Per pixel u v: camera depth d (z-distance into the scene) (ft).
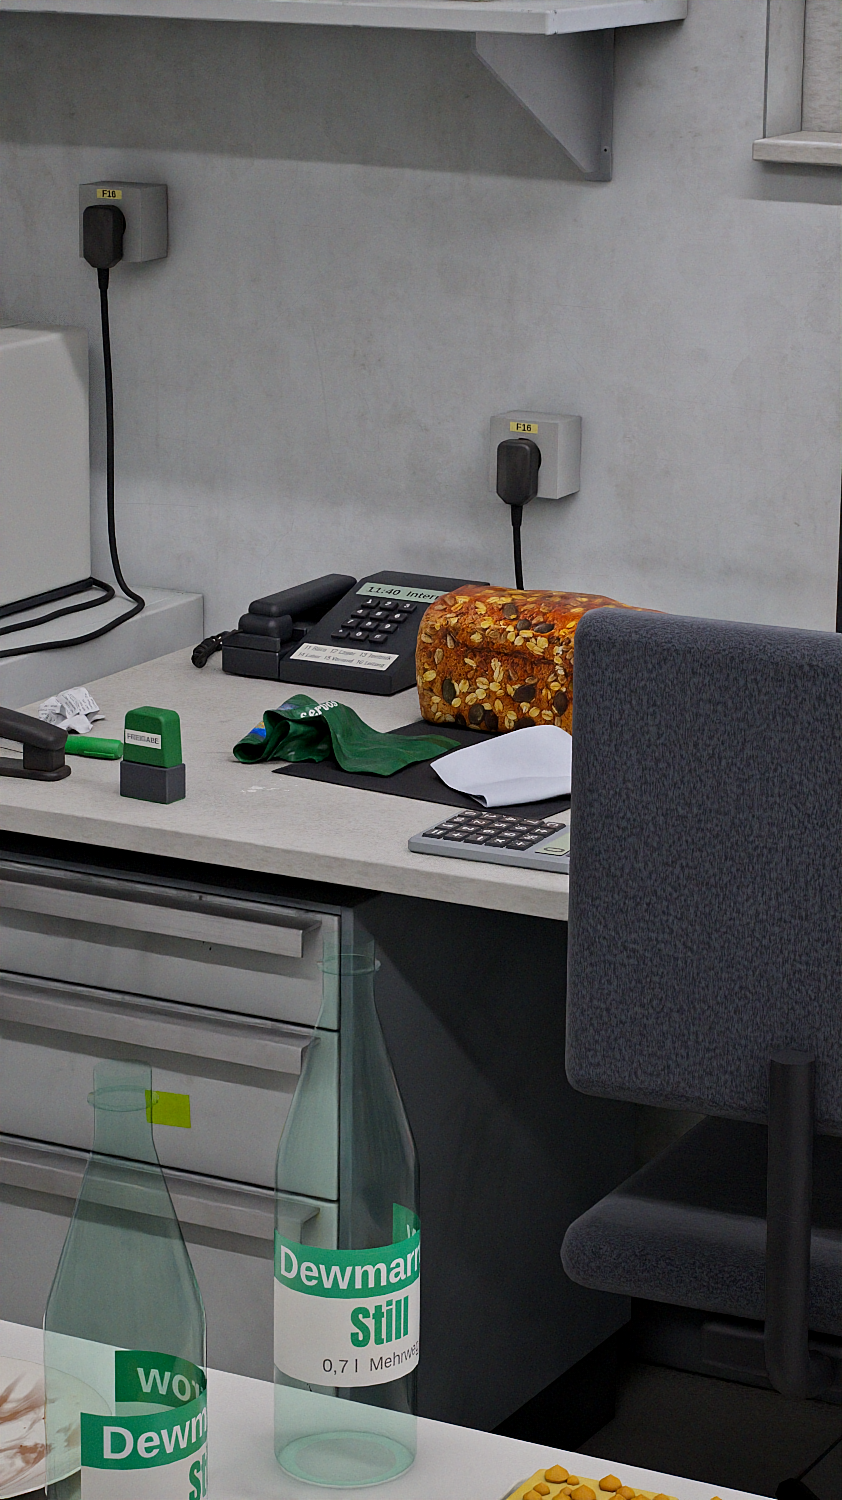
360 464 12.974
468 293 12.643
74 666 12.690
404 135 12.632
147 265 13.206
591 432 12.538
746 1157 10.718
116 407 13.388
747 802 9.480
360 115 12.694
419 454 12.858
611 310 12.411
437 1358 11.411
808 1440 12.588
